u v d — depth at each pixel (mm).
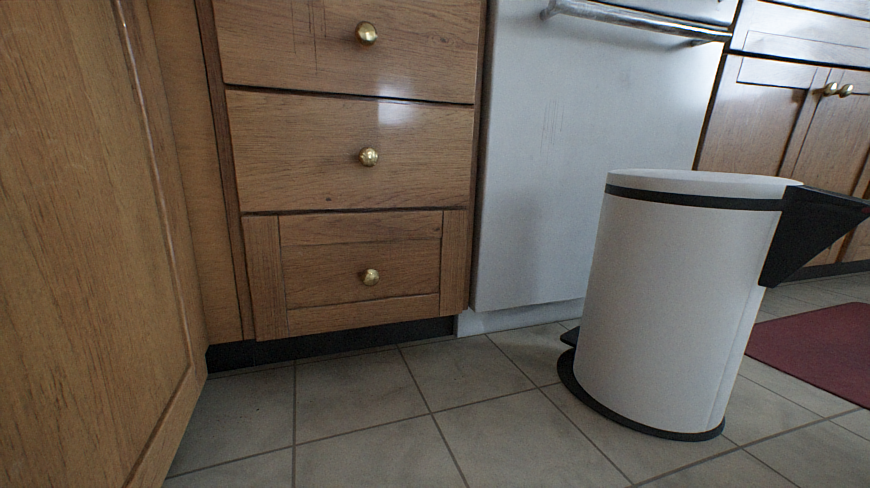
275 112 557
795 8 889
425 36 603
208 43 520
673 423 590
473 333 913
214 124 554
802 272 1418
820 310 1140
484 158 705
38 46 258
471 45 634
